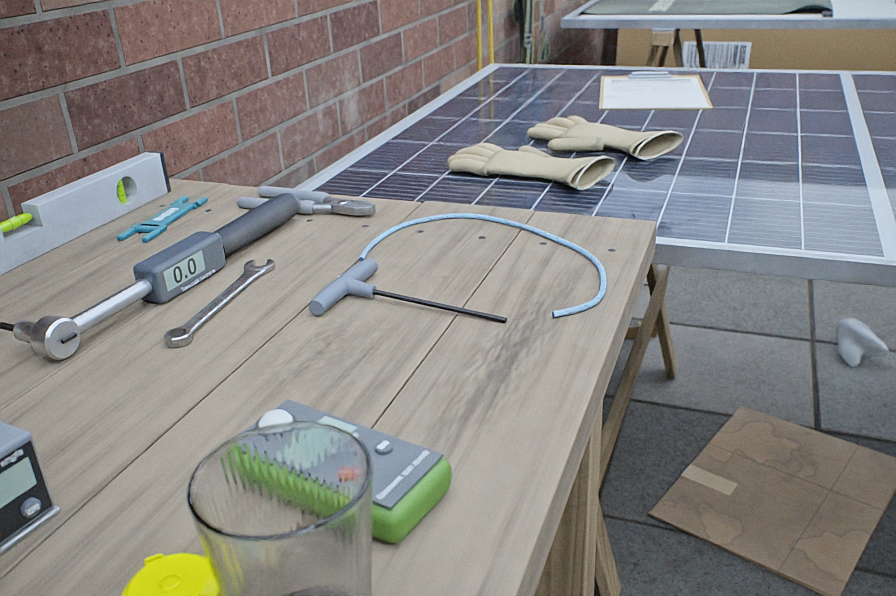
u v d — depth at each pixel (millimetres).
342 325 695
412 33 1978
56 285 795
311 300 708
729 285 2709
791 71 1937
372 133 1835
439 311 711
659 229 1097
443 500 489
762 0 3162
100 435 565
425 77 2086
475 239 854
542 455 524
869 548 1634
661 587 1564
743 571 1592
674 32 2778
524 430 549
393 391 599
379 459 483
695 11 2995
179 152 1227
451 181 1319
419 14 2004
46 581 446
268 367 638
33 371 648
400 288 756
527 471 510
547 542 488
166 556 439
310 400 593
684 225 1106
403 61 1947
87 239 901
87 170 1062
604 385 642
